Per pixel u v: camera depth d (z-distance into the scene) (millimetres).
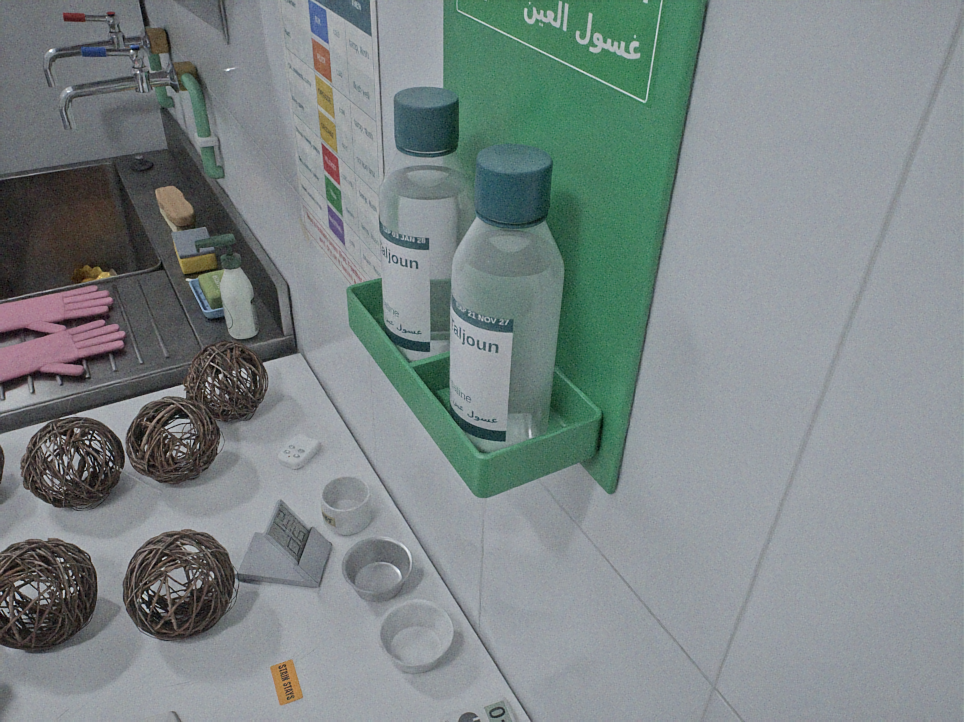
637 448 521
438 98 525
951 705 355
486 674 874
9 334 1331
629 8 403
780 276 374
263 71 1077
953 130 285
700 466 468
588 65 444
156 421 1023
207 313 1359
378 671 872
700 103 389
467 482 517
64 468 982
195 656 880
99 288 1455
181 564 845
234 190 1482
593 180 470
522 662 819
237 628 910
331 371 1201
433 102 518
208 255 1487
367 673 870
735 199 386
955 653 345
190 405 1048
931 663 358
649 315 471
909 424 334
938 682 358
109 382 1228
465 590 920
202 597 849
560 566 675
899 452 342
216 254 1556
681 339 451
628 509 552
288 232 1201
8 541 1000
